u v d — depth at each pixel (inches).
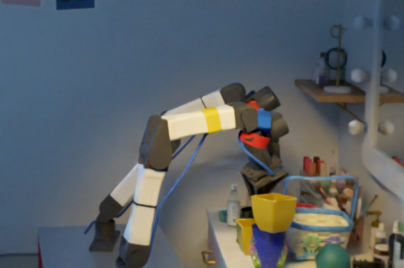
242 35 136.19
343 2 136.57
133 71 135.79
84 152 137.33
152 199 97.35
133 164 138.28
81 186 138.21
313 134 139.78
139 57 135.50
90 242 117.75
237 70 137.06
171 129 96.24
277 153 111.39
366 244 113.19
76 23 133.85
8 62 134.04
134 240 97.15
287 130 100.60
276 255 101.00
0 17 132.80
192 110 112.66
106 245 115.33
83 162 137.59
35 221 138.58
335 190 111.07
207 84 137.06
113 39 134.71
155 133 95.31
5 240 138.71
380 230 107.87
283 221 98.81
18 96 135.03
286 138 139.54
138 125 137.29
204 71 136.67
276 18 136.16
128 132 137.35
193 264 141.86
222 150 139.04
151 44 135.30
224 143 138.87
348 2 134.50
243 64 136.97
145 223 97.56
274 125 100.11
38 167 137.16
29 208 138.15
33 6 132.87
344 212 109.33
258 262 101.53
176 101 137.12
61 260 110.69
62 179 137.78
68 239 118.81
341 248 99.88
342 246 105.87
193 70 136.51
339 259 98.97
